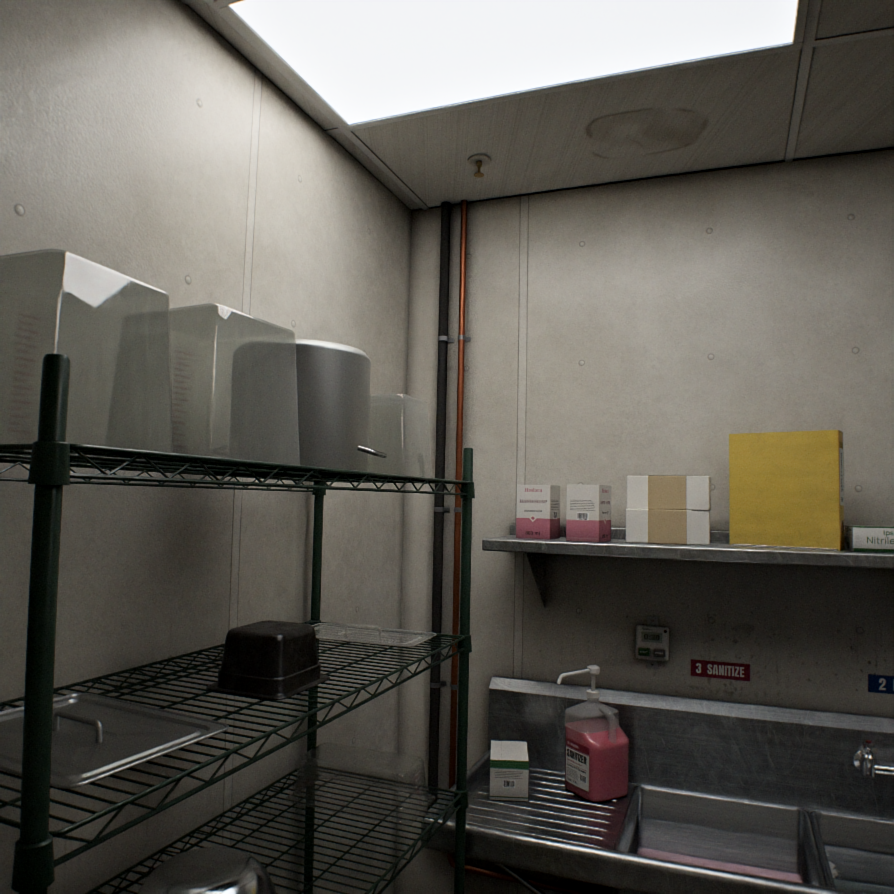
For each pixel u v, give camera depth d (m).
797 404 2.104
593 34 1.577
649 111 1.910
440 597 2.439
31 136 1.172
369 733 2.297
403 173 2.323
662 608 2.204
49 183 1.207
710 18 1.508
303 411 1.323
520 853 1.701
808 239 2.125
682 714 2.112
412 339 2.591
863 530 1.803
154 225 1.438
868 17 1.493
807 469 1.891
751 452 1.984
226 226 1.649
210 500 1.596
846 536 1.890
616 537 2.257
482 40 1.611
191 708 1.530
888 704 1.958
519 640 2.363
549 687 2.285
